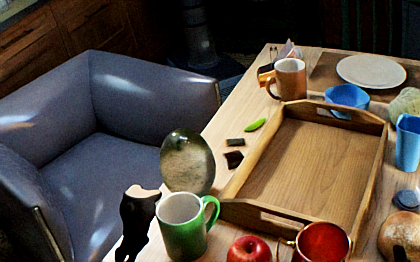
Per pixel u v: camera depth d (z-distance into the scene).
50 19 2.077
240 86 1.087
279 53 1.054
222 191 0.756
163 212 0.729
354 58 0.983
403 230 0.529
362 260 0.587
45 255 1.199
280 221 0.701
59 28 2.136
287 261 0.646
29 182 1.159
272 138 0.872
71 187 1.434
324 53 1.084
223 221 0.762
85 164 1.493
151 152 1.459
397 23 1.940
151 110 1.391
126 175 1.386
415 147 0.621
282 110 0.887
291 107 0.882
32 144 1.568
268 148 0.852
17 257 2.018
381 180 0.685
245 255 0.610
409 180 0.655
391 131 0.764
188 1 2.104
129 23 2.543
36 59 2.084
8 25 1.854
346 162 0.741
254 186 0.786
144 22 2.655
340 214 0.660
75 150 1.610
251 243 0.619
